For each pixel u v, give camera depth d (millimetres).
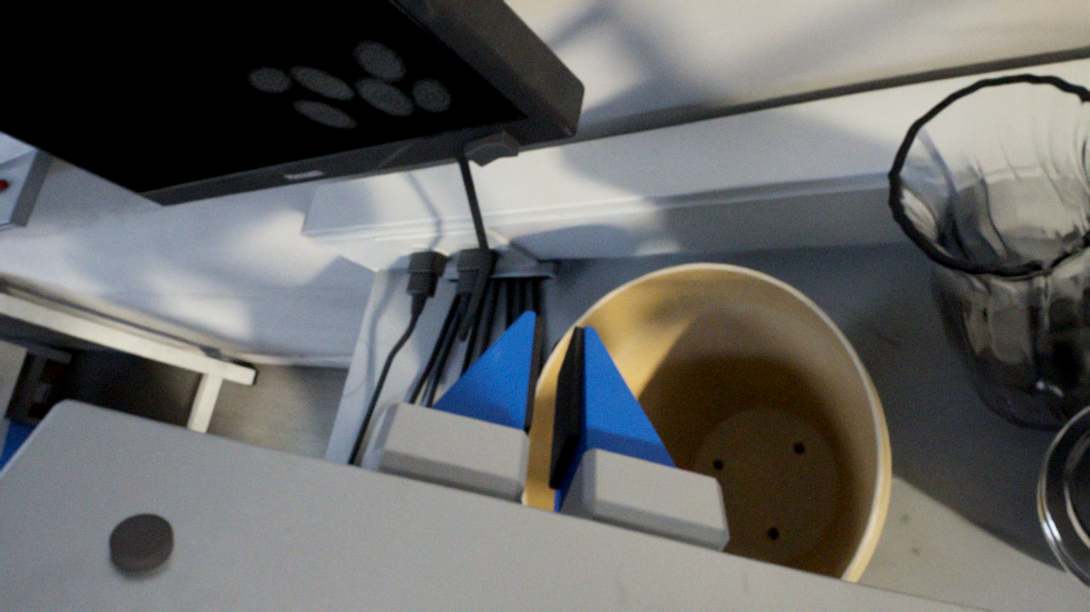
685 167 432
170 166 391
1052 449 258
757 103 446
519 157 519
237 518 80
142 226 995
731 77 426
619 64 435
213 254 1067
